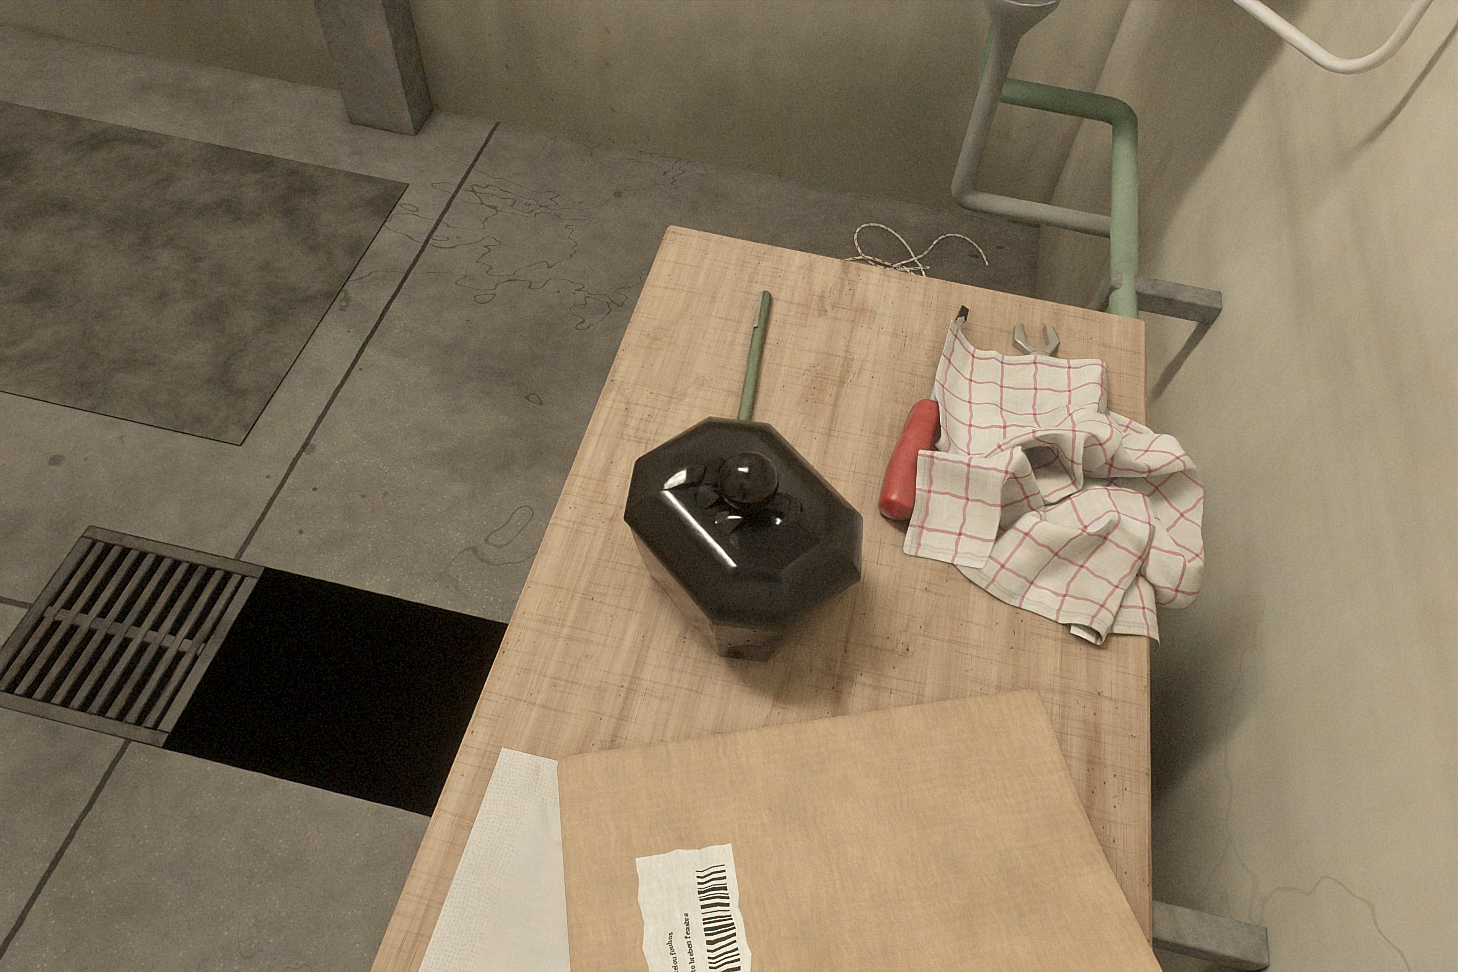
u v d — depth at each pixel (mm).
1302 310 770
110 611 1486
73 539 1548
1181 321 1048
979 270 2006
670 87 2013
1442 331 581
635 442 663
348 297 1866
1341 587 628
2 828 1305
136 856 1295
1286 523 719
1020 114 1889
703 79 1981
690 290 745
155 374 1733
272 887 1284
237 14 2105
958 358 707
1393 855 522
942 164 2016
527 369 1793
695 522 525
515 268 1934
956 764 548
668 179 2107
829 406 690
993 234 2070
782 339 723
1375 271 673
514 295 1893
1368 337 663
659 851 512
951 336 704
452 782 531
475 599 1530
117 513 1578
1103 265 1448
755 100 1993
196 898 1271
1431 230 616
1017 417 687
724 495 516
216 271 1878
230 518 1585
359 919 1268
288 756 1379
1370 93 737
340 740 1396
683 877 506
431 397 1745
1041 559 609
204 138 2095
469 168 2090
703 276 754
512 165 2103
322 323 1826
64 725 1385
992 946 488
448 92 2146
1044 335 738
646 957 484
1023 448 642
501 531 1601
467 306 1870
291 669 1450
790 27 1851
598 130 2139
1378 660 573
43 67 2196
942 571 621
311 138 2115
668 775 535
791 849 516
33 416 1673
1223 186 1011
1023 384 706
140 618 1492
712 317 731
